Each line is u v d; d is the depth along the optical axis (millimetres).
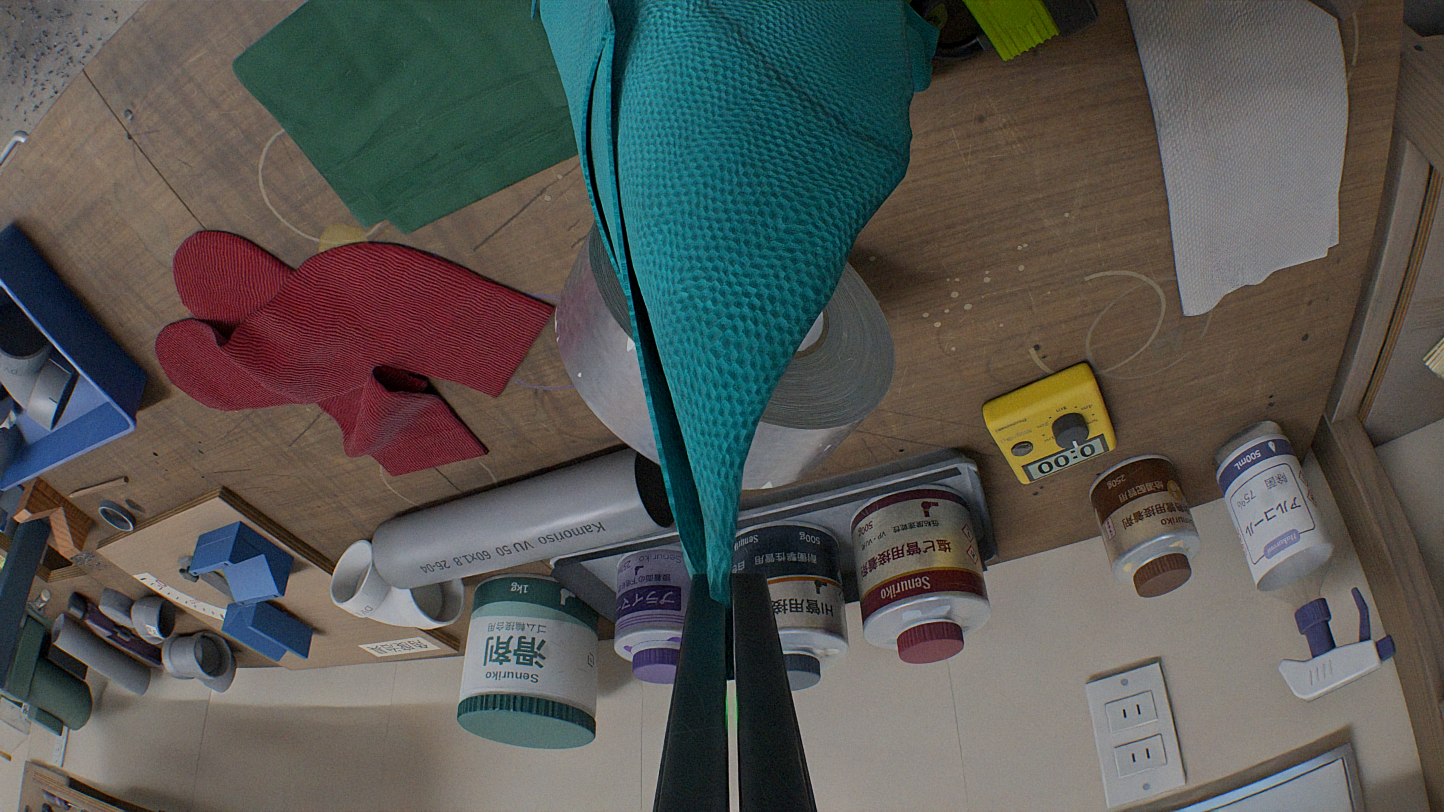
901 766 610
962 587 526
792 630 548
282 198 367
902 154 122
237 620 699
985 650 652
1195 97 334
